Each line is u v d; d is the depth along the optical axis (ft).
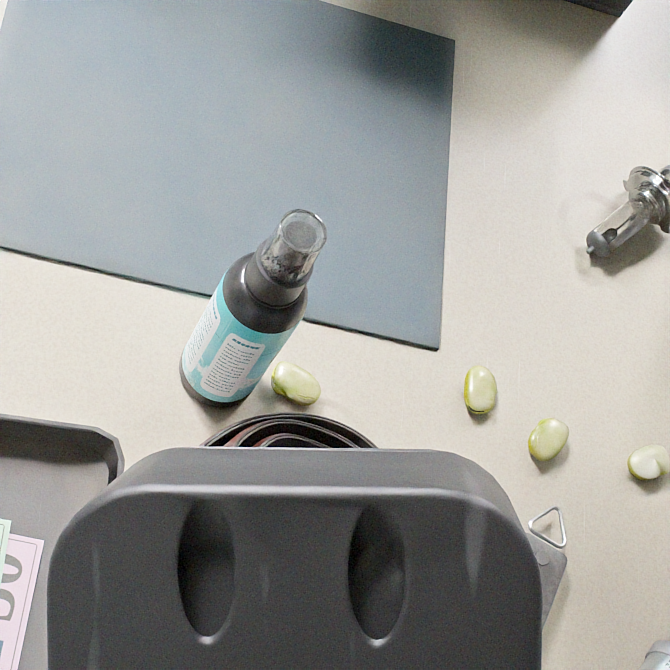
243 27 2.494
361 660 0.408
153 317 2.188
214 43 2.456
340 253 2.346
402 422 2.251
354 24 2.584
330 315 2.285
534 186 2.565
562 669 2.149
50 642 0.413
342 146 2.448
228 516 0.407
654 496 2.348
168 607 0.410
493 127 2.596
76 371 2.104
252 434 1.964
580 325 2.457
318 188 2.391
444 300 2.385
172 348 2.175
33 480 1.993
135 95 2.352
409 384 2.287
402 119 2.520
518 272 2.464
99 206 2.233
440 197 2.469
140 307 2.188
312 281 2.303
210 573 0.415
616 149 2.675
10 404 2.047
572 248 2.529
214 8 2.492
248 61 2.463
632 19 2.853
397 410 2.258
